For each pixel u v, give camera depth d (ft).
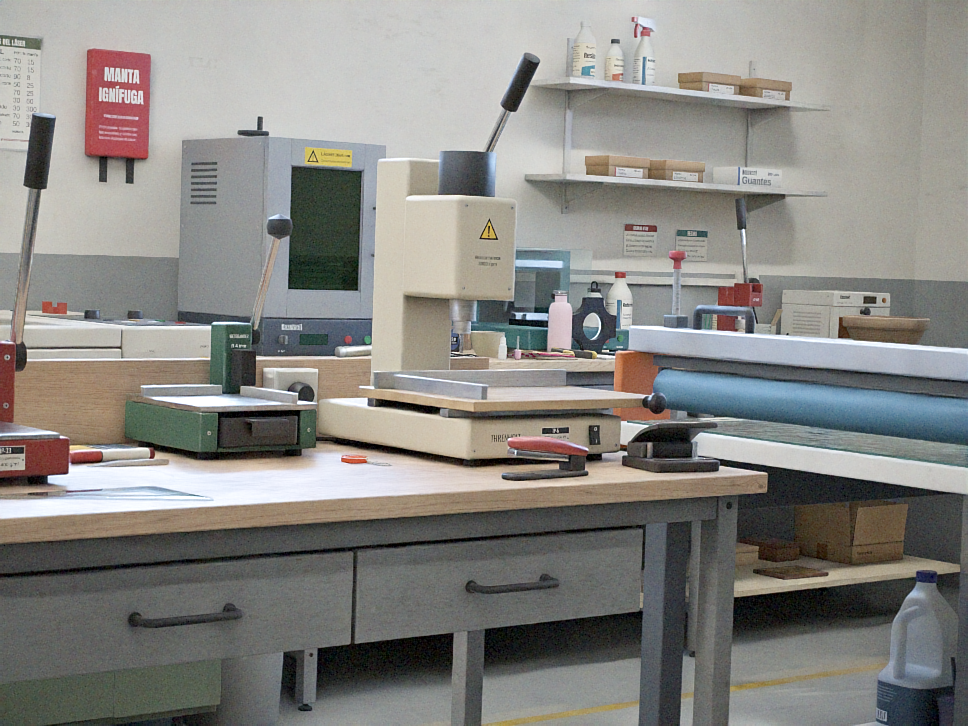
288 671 18.192
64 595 7.446
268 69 18.781
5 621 7.304
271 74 18.805
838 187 23.804
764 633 20.877
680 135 22.142
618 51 20.916
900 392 11.109
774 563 21.882
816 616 21.995
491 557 8.713
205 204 17.812
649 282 21.924
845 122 23.806
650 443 9.618
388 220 10.451
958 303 24.247
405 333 10.366
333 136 19.285
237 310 17.384
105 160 17.713
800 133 23.336
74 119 17.579
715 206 22.551
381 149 17.698
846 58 23.744
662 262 22.098
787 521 23.630
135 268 18.048
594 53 20.667
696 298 22.459
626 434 12.381
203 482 8.475
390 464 9.386
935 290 24.525
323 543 8.208
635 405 9.987
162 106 18.111
